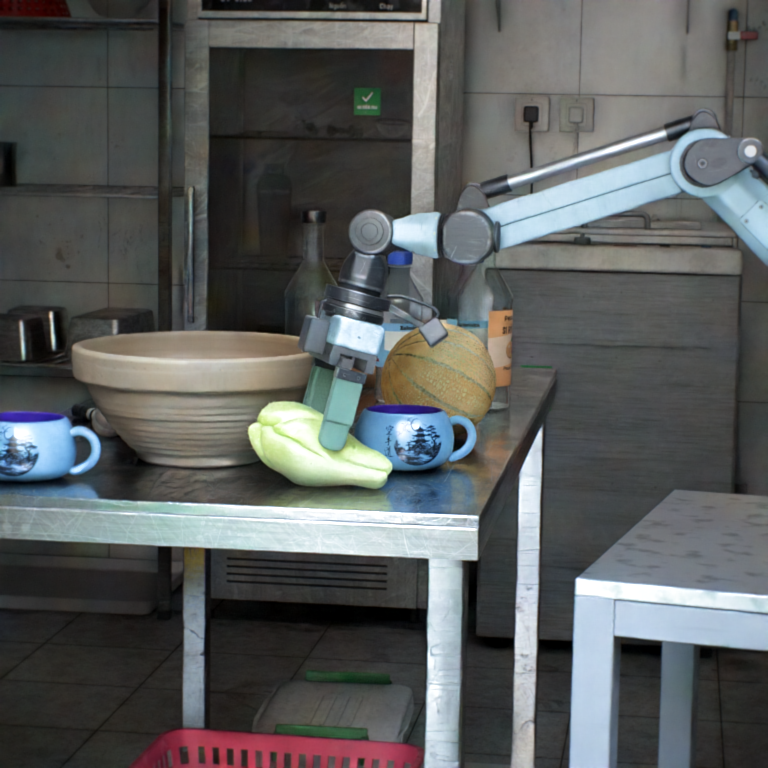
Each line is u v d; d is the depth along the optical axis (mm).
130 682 4197
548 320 4382
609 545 4431
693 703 2313
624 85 4909
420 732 3889
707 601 1819
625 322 4359
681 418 4370
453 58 4696
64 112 5117
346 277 2057
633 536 2052
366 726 2900
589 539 4435
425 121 4440
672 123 2041
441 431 2175
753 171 1970
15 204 5169
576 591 1858
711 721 3994
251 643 4525
